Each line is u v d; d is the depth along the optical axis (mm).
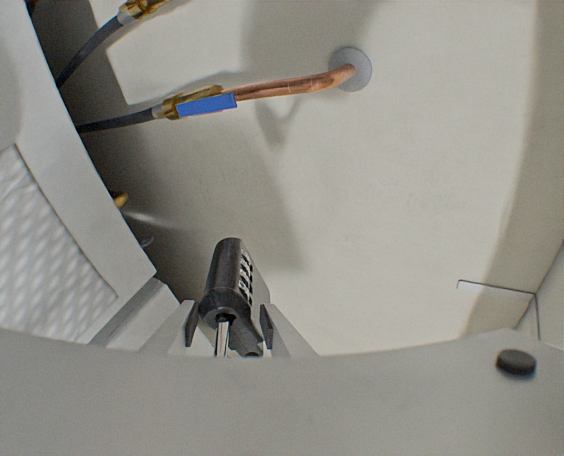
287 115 346
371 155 323
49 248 321
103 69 464
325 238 454
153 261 1001
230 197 512
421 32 210
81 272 369
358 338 602
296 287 591
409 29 214
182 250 781
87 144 709
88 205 370
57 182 322
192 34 329
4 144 248
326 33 256
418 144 284
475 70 205
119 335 438
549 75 167
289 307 665
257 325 137
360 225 400
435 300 411
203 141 454
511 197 256
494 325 374
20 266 285
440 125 258
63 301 344
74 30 430
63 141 319
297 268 545
